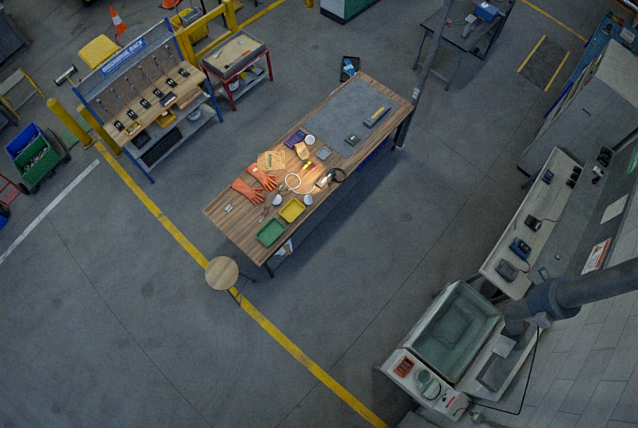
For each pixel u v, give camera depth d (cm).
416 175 451.0
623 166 271.9
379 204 436.1
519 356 216.1
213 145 470.8
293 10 577.8
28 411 334.2
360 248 415.3
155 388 354.0
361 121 374.1
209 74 521.2
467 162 458.4
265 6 583.9
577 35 573.3
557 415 148.8
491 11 433.3
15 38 546.8
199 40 552.9
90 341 371.7
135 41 338.7
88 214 434.3
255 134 476.4
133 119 376.9
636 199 217.8
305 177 349.7
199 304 391.2
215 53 446.1
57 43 574.7
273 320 384.8
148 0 608.1
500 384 209.6
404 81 511.7
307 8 578.9
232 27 478.9
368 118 367.6
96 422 335.6
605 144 310.0
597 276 119.9
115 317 383.6
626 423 103.9
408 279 400.6
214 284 335.3
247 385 357.7
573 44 561.7
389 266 406.8
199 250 415.5
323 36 549.8
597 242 237.4
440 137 473.3
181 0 598.8
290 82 511.1
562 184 345.9
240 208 337.9
